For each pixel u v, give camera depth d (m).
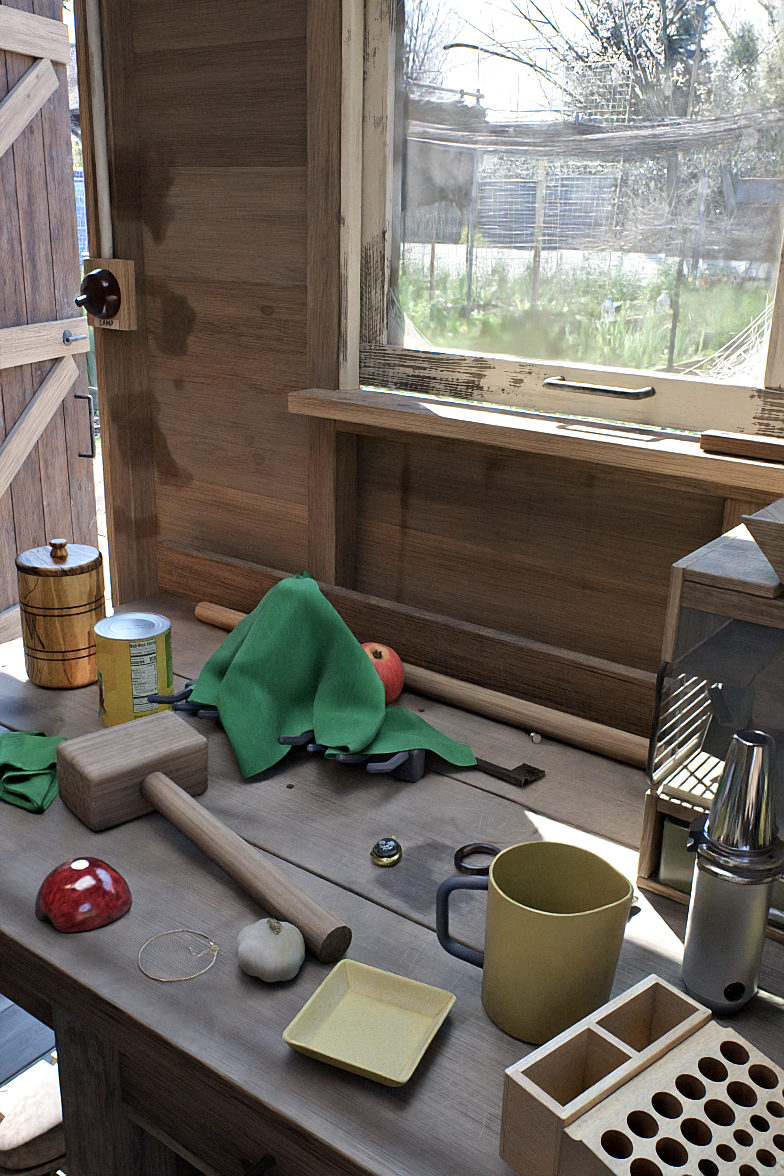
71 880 0.805
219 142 1.353
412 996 0.724
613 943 0.690
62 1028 0.863
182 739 0.963
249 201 1.348
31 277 3.019
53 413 3.158
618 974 0.768
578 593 1.204
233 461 1.478
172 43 1.359
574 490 1.175
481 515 1.256
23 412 3.050
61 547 1.175
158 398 1.537
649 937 0.808
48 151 3.027
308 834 0.930
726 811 0.688
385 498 1.335
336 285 1.245
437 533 1.301
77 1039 0.853
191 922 0.813
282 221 1.324
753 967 0.716
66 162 3.113
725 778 0.689
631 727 1.105
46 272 3.082
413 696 1.199
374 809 0.972
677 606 0.786
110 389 1.526
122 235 1.446
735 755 0.681
